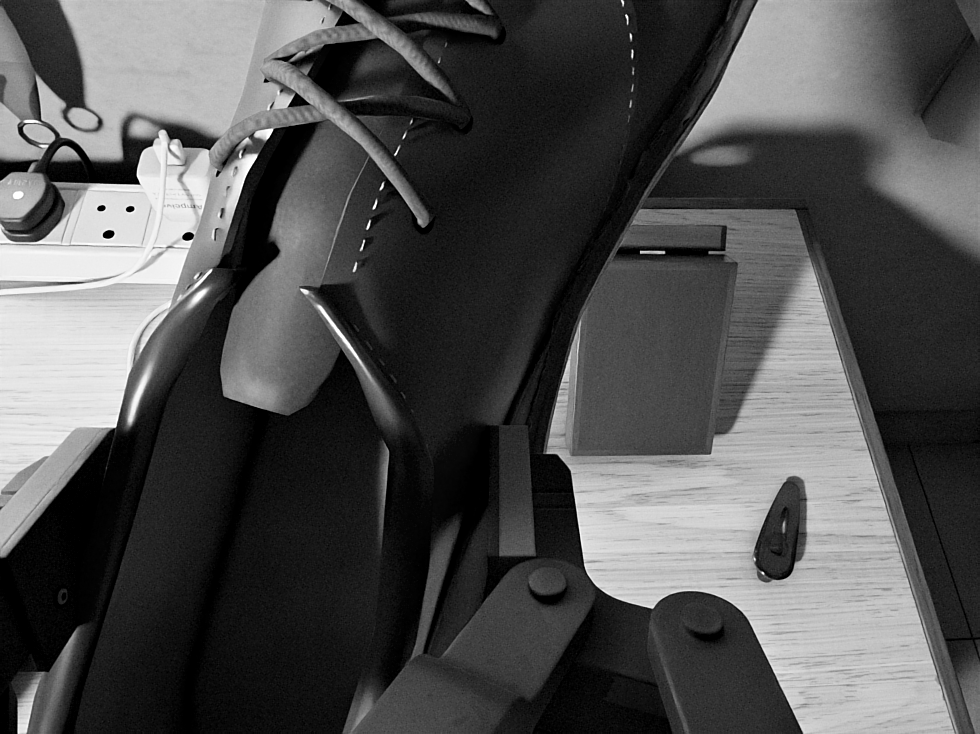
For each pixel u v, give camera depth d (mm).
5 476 477
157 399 124
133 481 127
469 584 149
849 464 515
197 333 115
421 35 124
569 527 119
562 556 113
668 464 507
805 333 564
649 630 95
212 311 116
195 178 495
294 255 111
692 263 449
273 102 114
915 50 611
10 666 111
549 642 92
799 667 451
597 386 473
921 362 1064
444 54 119
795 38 595
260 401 110
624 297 454
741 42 596
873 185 746
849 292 905
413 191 108
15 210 505
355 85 120
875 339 1003
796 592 472
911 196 762
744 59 610
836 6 573
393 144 111
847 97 649
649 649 95
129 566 136
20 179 518
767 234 606
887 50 609
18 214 504
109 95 610
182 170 497
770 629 460
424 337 115
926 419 1205
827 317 572
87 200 540
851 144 697
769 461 513
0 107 614
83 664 126
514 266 135
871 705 443
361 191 106
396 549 114
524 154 129
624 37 140
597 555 475
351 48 124
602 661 96
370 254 108
